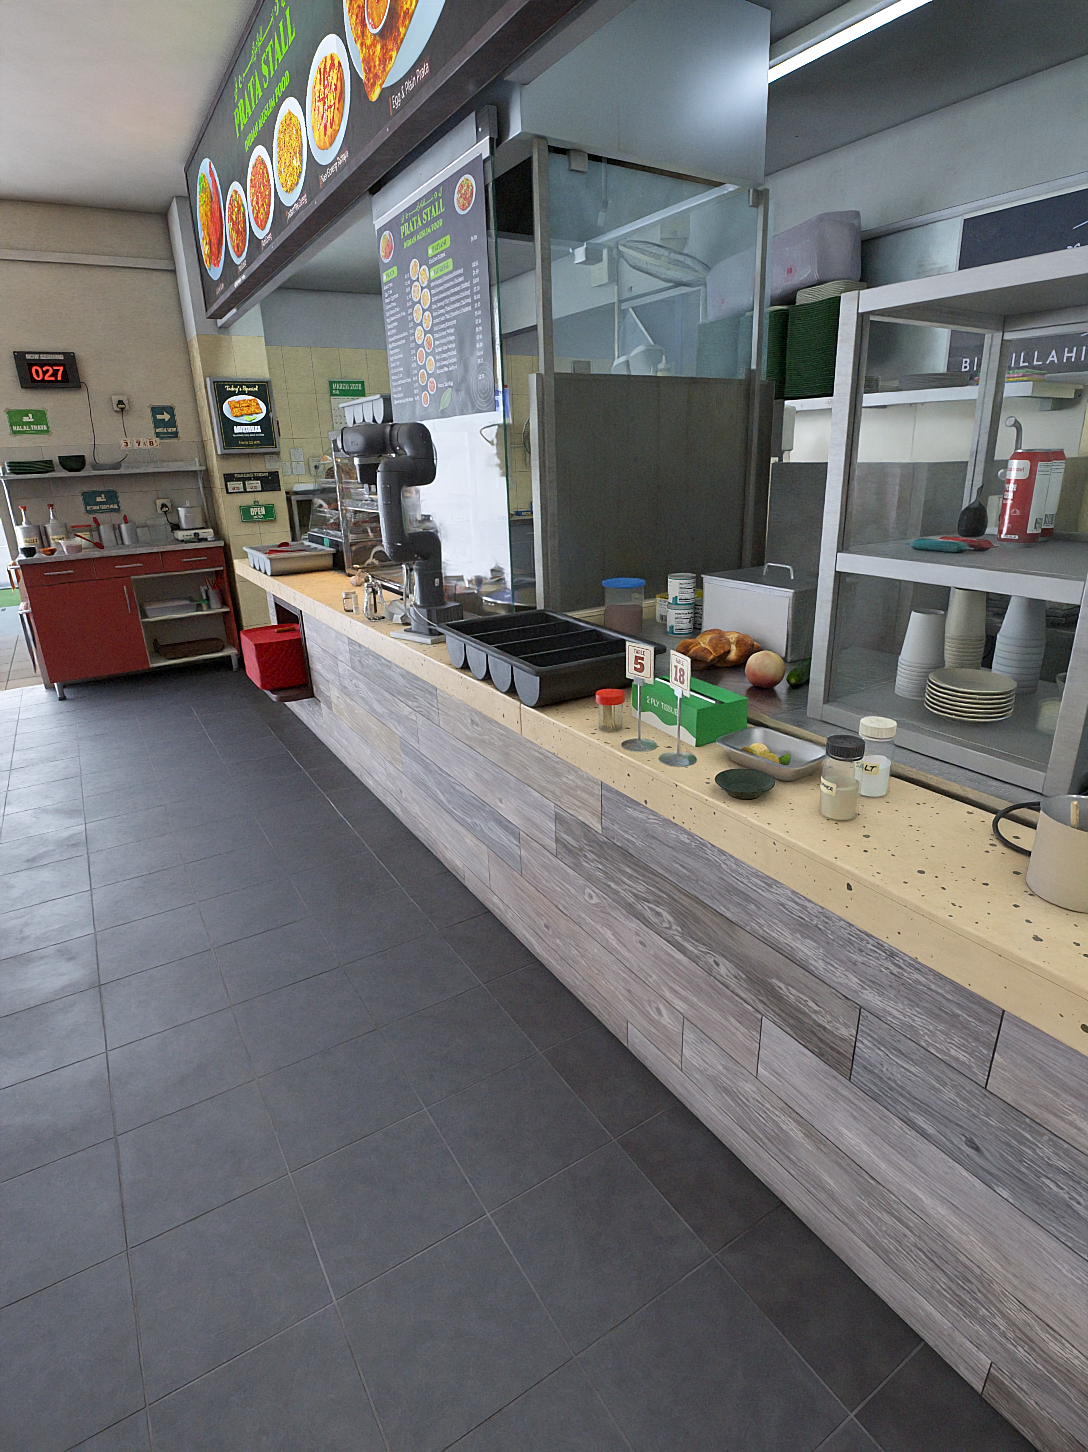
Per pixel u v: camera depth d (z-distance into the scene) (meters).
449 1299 1.260
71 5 2.381
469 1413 1.101
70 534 4.706
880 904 0.904
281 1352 1.184
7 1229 1.385
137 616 4.698
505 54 1.441
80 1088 1.712
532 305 4.833
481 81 1.546
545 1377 1.145
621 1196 1.433
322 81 2.085
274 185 2.621
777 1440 1.056
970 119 2.466
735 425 2.296
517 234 2.565
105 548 4.629
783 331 2.967
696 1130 1.569
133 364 4.657
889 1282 1.211
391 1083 1.713
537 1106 1.641
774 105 2.502
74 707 4.475
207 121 3.196
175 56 2.740
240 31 2.600
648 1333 1.200
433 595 2.142
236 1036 1.865
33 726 4.165
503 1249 1.340
